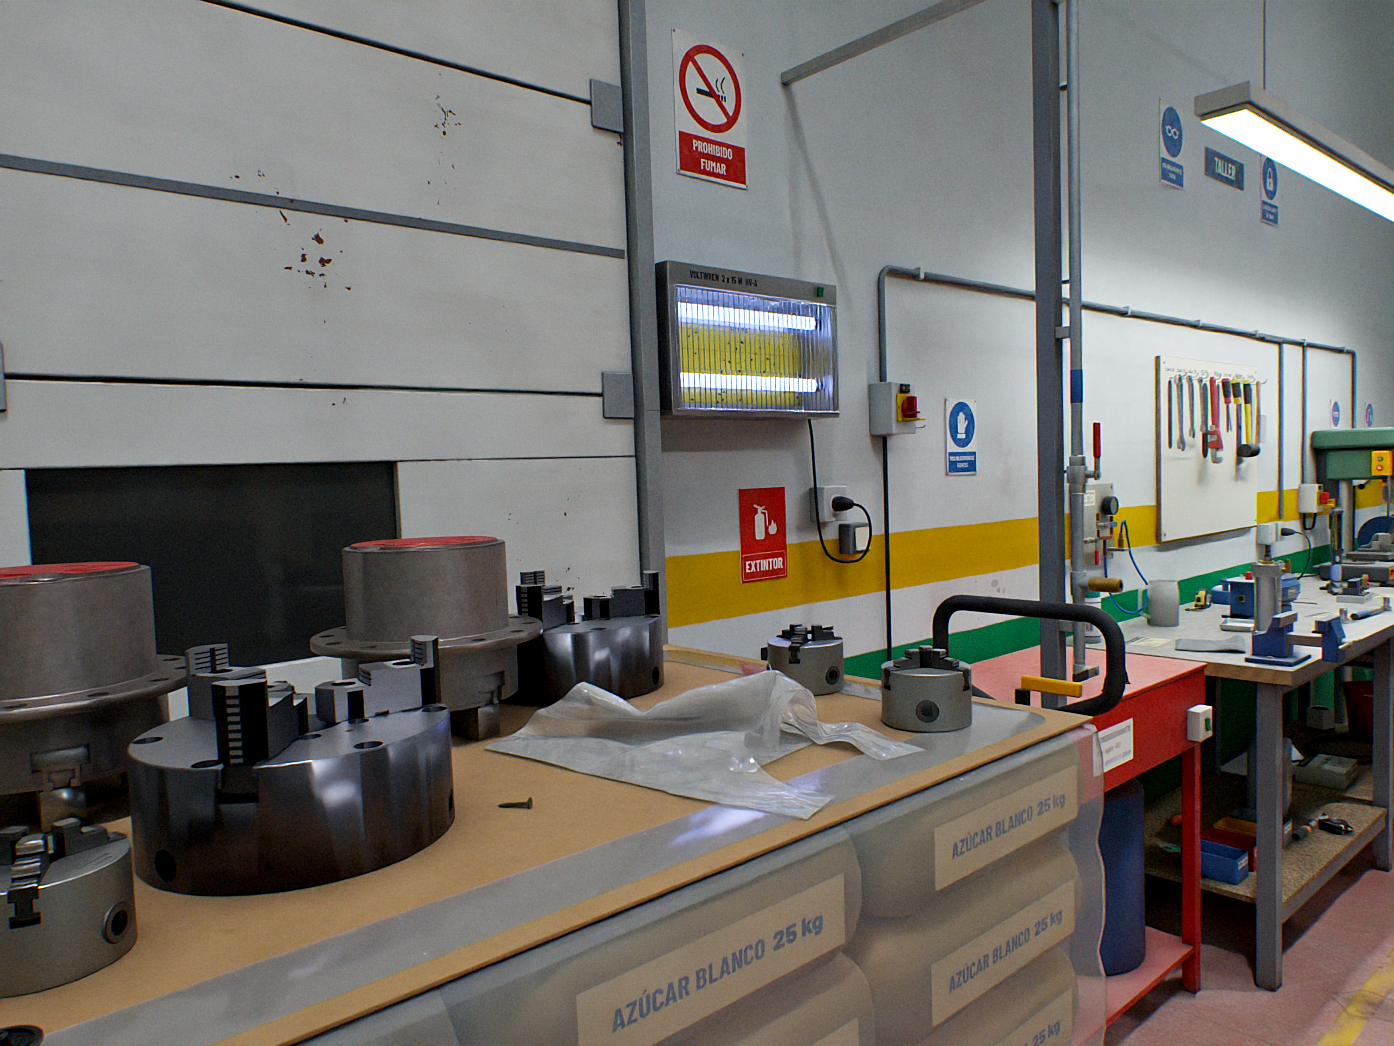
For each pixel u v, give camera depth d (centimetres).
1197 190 380.4
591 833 81.5
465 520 167.7
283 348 147.0
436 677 88.4
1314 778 368.5
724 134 214.1
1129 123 341.3
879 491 253.3
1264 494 435.3
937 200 267.3
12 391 124.9
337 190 151.9
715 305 212.2
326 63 150.3
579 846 78.7
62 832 63.1
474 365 168.2
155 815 72.7
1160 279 360.5
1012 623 297.7
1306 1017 257.2
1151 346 356.7
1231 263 404.5
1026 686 173.1
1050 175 178.3
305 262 148.9
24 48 124.9
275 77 145.4
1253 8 414.1
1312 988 271.0
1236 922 310.4
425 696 87.6
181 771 71.3
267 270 145.3
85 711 84.0
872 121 248.1
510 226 172.3
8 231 124.3
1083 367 323.5
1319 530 486.3
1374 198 348.9
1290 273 450.9
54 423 128.0
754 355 219.3
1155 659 273.1
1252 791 340.7
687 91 206.8
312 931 65.4
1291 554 460.2
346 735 79.0
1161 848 313.6
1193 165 377.5
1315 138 286.1
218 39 140.1
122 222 132.6
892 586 257.9
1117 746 232.4
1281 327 444.7
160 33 135.2
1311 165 305.6
